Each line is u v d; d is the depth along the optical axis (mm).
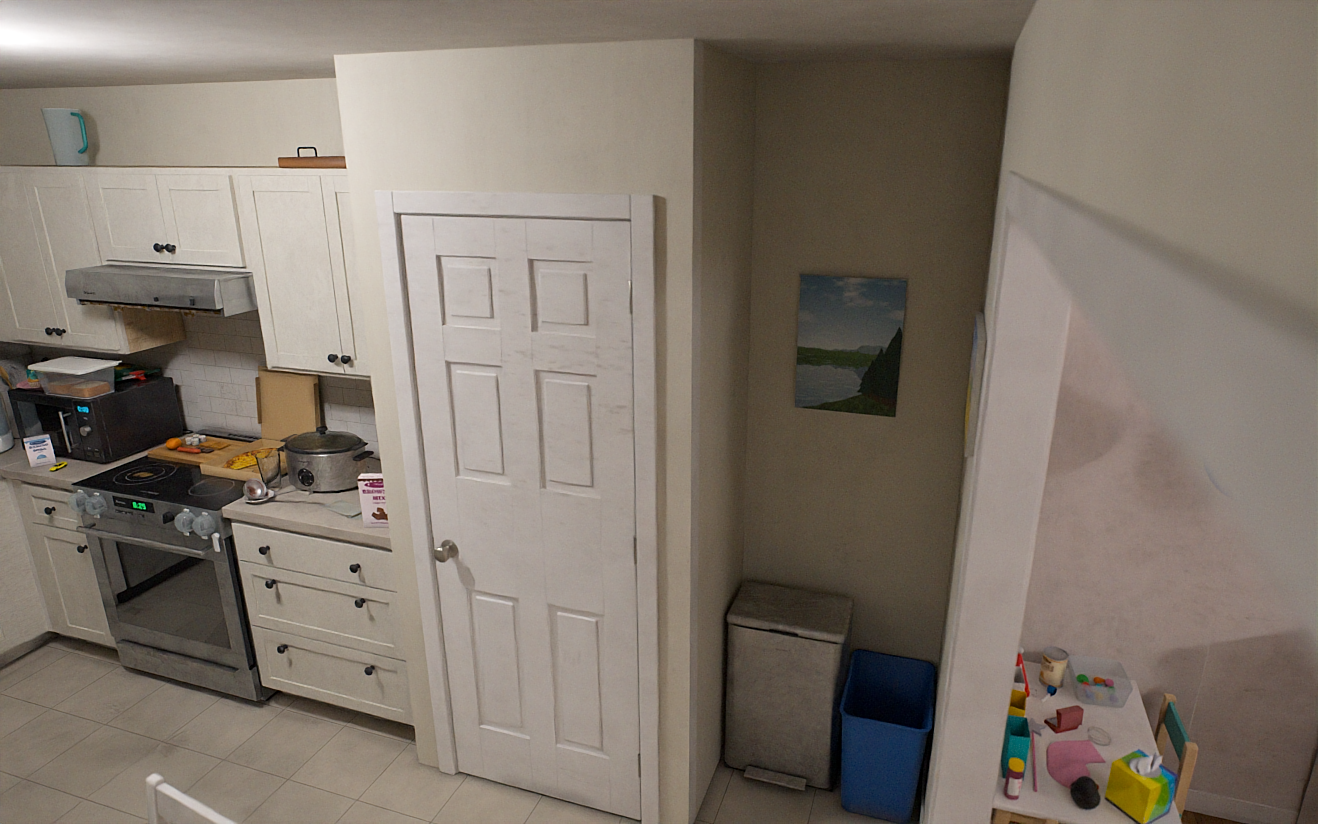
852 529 2904
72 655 3657
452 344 2425
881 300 2613
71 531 3368
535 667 2701
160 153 3399
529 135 2150
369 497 2822
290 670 3193
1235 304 256
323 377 3465
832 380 2744
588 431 2369
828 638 2698
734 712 2915
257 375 3584
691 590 2429
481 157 2214
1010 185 1462
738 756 2968
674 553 2394
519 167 2187
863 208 2567
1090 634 2740
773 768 2934
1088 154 658
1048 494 2647
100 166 3270
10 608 3489
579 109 2086
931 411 2689
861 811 2784
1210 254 320
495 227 2263
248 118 3206
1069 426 2562
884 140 2487
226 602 3142
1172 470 2503
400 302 2420
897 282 2580
